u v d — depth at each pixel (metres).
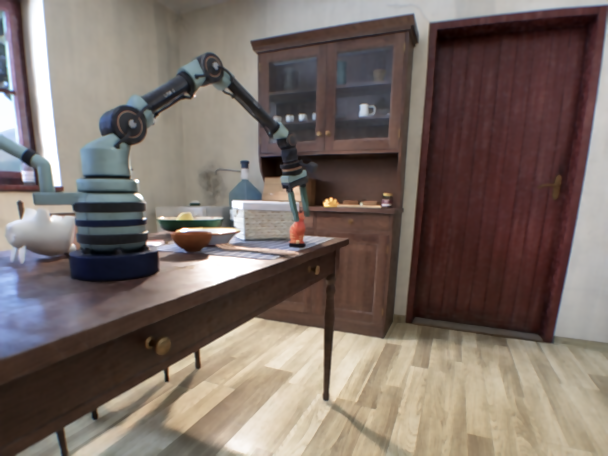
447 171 2.510
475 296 2.624
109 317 0.470
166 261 0.891
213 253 1.018
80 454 1.257
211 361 2.028
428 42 2.241
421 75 2.299
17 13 1.998
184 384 1.769
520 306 2.514
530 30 2.106
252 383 1.794
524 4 1.983
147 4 2.604
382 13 2.301
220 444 1.339
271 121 0.969
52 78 2.060
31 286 0.625
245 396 1.674
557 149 2.213
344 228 2.330
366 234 2.281
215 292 0.668
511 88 2.238
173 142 3.050
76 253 0.698
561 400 1.651
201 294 0.630
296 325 2.633
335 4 2.402
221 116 2.954
